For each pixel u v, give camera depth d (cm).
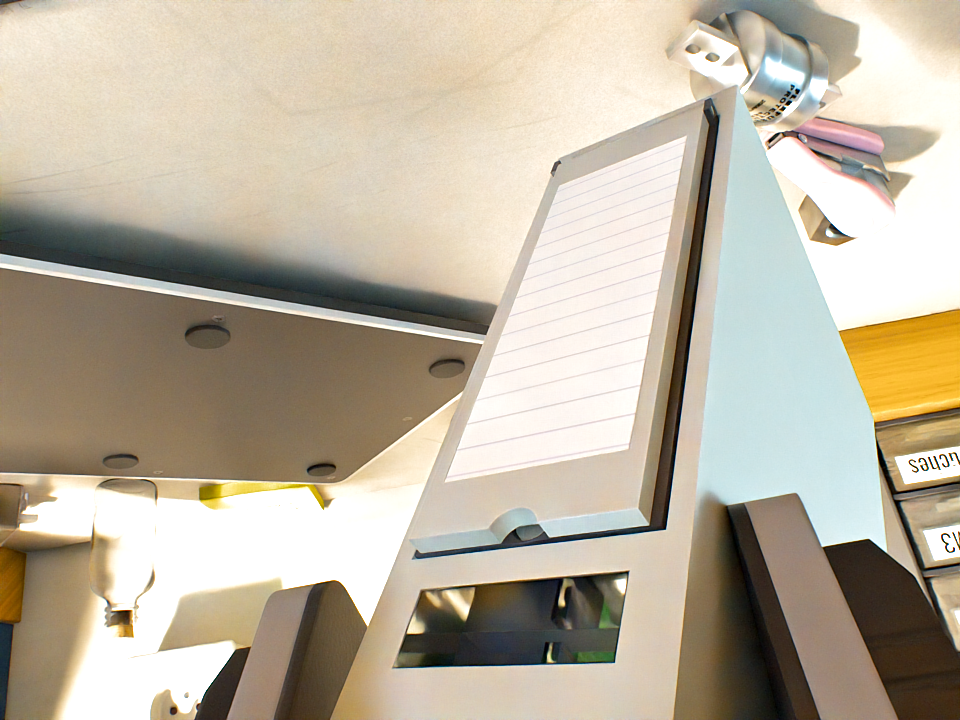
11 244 26.9
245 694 7.6
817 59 24.0
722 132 12.5
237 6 21.5
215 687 8.4
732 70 23.4
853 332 47.6
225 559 63.5
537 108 26.8
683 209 10.8
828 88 25.5
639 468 7.6
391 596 8.6
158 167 26.7
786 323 12.4
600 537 7.7
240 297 31.1
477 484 8.7
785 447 10.6
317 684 7.9
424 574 8.6
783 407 11.0
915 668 6.3
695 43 22.9
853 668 6.0
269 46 22.9
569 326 10.1
